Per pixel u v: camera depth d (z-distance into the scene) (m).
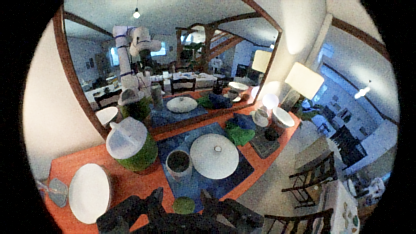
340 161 0.698
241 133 0.479
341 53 0.886
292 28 0.423
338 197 0.345
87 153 0.221
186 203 0.206
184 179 0.229
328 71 2.876
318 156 1.008
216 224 0.051
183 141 0.417
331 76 3.171
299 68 0.542
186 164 0.305
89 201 0.108
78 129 0.187
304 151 1.475
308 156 1.261
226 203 0.088
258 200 1.007
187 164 0.300
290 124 0.608
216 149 0.358
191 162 0.211
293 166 1.483
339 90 3.351
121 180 0.226
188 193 0.268
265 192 1.099
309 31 0.536
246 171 0.365
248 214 0.061
